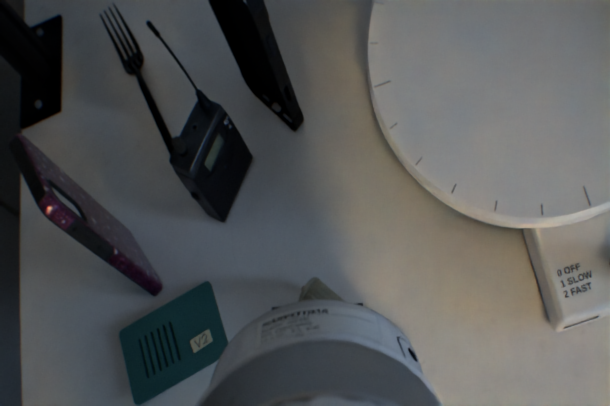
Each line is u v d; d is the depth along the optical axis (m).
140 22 0.564
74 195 0.388
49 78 0.556
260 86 0.518
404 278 0.454
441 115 0.427
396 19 0.455
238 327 0.463
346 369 0.108
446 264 0.453
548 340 0.426
